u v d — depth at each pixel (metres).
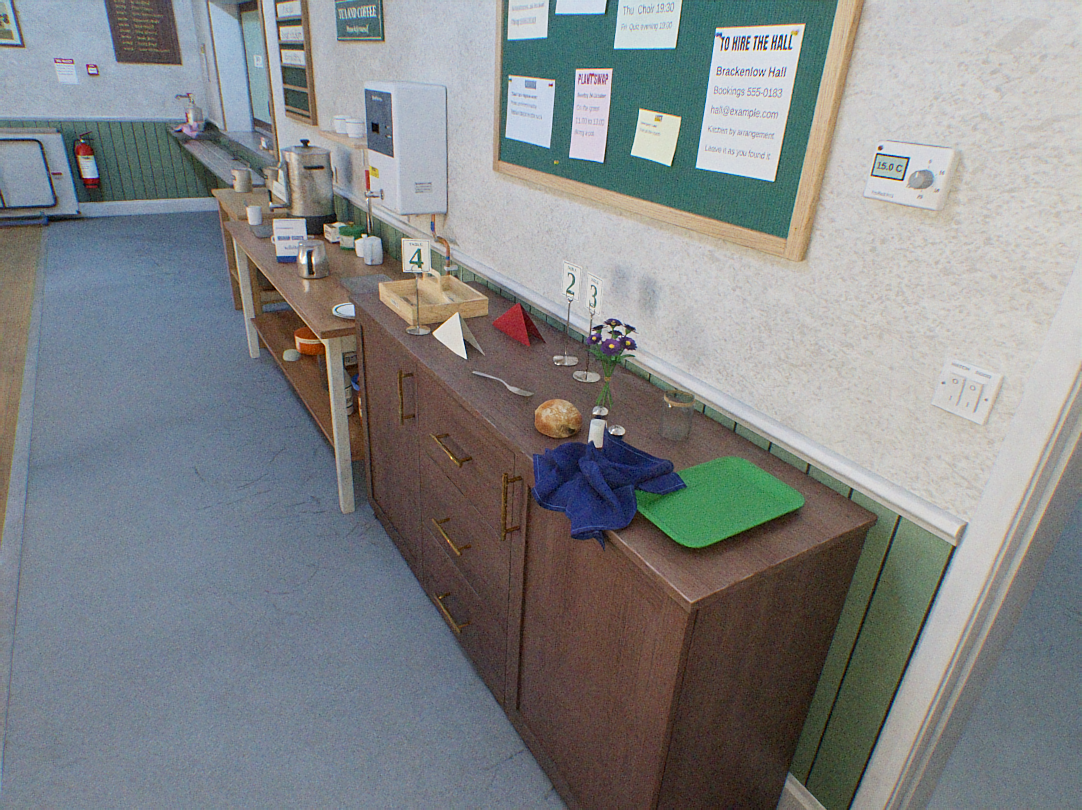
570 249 1.918
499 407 1.525
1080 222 0.901
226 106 6.128
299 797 1.594
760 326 1.393
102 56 6.353
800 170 1.228
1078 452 1.057
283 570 2.291
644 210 1.589
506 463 1.457
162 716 1.768
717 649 1.115
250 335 3.804
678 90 1.440
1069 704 1.956
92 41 6.272
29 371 3.554
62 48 6.182
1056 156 0.910
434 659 1.983
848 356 1.234
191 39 6.657
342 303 2.479
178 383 3.525
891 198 1.087
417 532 2.093
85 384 3.459
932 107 1.030
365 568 2.322
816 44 1.155
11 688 1.820
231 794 1.592
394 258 3.079
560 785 1.545
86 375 3.553
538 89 1.873
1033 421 0.983
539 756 1.617
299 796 1.596
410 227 2.854
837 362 1.256
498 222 2.240
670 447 1.401
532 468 1.334
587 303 1.637
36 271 5.094
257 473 2.810
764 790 1.506
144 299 4.664
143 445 2.961
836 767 1.441
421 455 1.921
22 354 3.748
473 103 2.228
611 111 1.635
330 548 2.406
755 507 1.213
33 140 6.140
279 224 2.852
